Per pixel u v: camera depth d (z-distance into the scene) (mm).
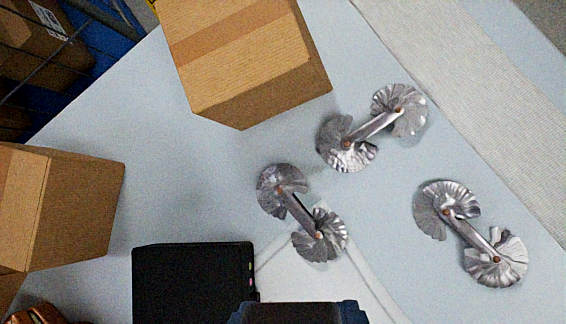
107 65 1286
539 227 371
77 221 419
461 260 385
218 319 397
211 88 342
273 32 332
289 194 411
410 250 396
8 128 1221
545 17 1169
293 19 329
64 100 1316
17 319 439
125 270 468
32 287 496
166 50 473
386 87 411
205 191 451
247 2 339
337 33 427
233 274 396
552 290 366
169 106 467
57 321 468
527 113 379
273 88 353
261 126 440
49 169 376
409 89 398
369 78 416
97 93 491
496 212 380
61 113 502
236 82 337
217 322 397
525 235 374
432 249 392
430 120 399
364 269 405
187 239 452
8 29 1090
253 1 338
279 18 332
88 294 477
